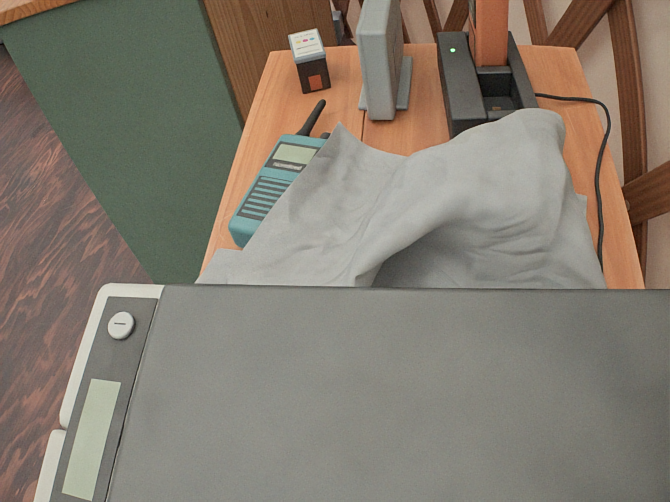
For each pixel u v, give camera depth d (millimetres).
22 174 1944
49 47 837
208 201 1151
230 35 893
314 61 534
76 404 247
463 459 192
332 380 219
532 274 354
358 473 196
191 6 762
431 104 527
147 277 1529
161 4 761
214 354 235
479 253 360
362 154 495
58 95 933
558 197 320
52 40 824
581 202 429
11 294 1590
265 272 406
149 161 1067
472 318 224
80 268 1596
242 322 242
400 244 342
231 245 465
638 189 626
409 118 519
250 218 436
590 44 701
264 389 222
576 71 529
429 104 527
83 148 1051
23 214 1801
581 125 482
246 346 234
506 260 350
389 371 217
